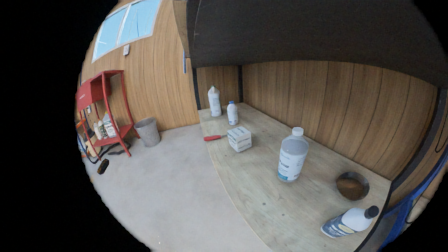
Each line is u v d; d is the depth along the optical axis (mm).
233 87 1435
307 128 733
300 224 197
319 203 264
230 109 771
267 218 227
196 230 224
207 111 1077
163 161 626
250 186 353
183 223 236
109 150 381
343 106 500
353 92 440
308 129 727
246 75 1292
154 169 518
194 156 762
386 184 233
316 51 270
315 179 373
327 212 221
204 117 935
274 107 986
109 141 332
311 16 82
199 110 1102
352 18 61
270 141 640
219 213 365
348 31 95
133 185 283
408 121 222
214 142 606
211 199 441
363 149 427
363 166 421
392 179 254
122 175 281
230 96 1456
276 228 190
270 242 140
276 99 940
